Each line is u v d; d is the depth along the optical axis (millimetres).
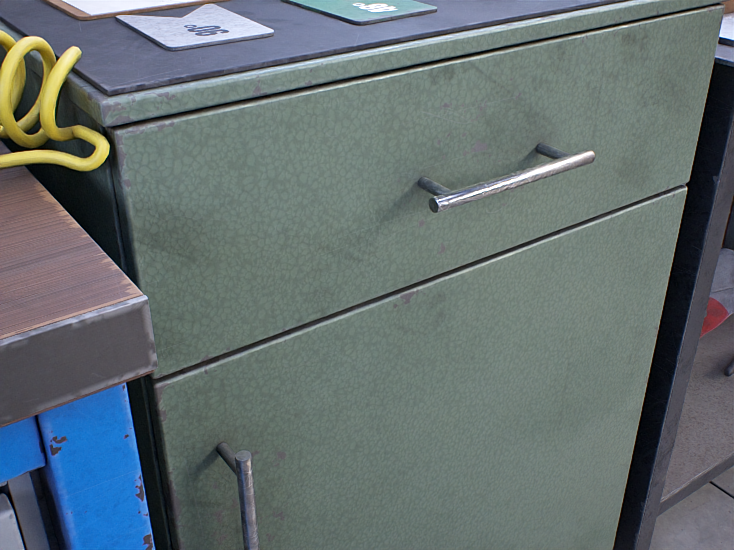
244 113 536
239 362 619
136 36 593
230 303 592
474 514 900
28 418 412
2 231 439
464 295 740
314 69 552
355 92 580
